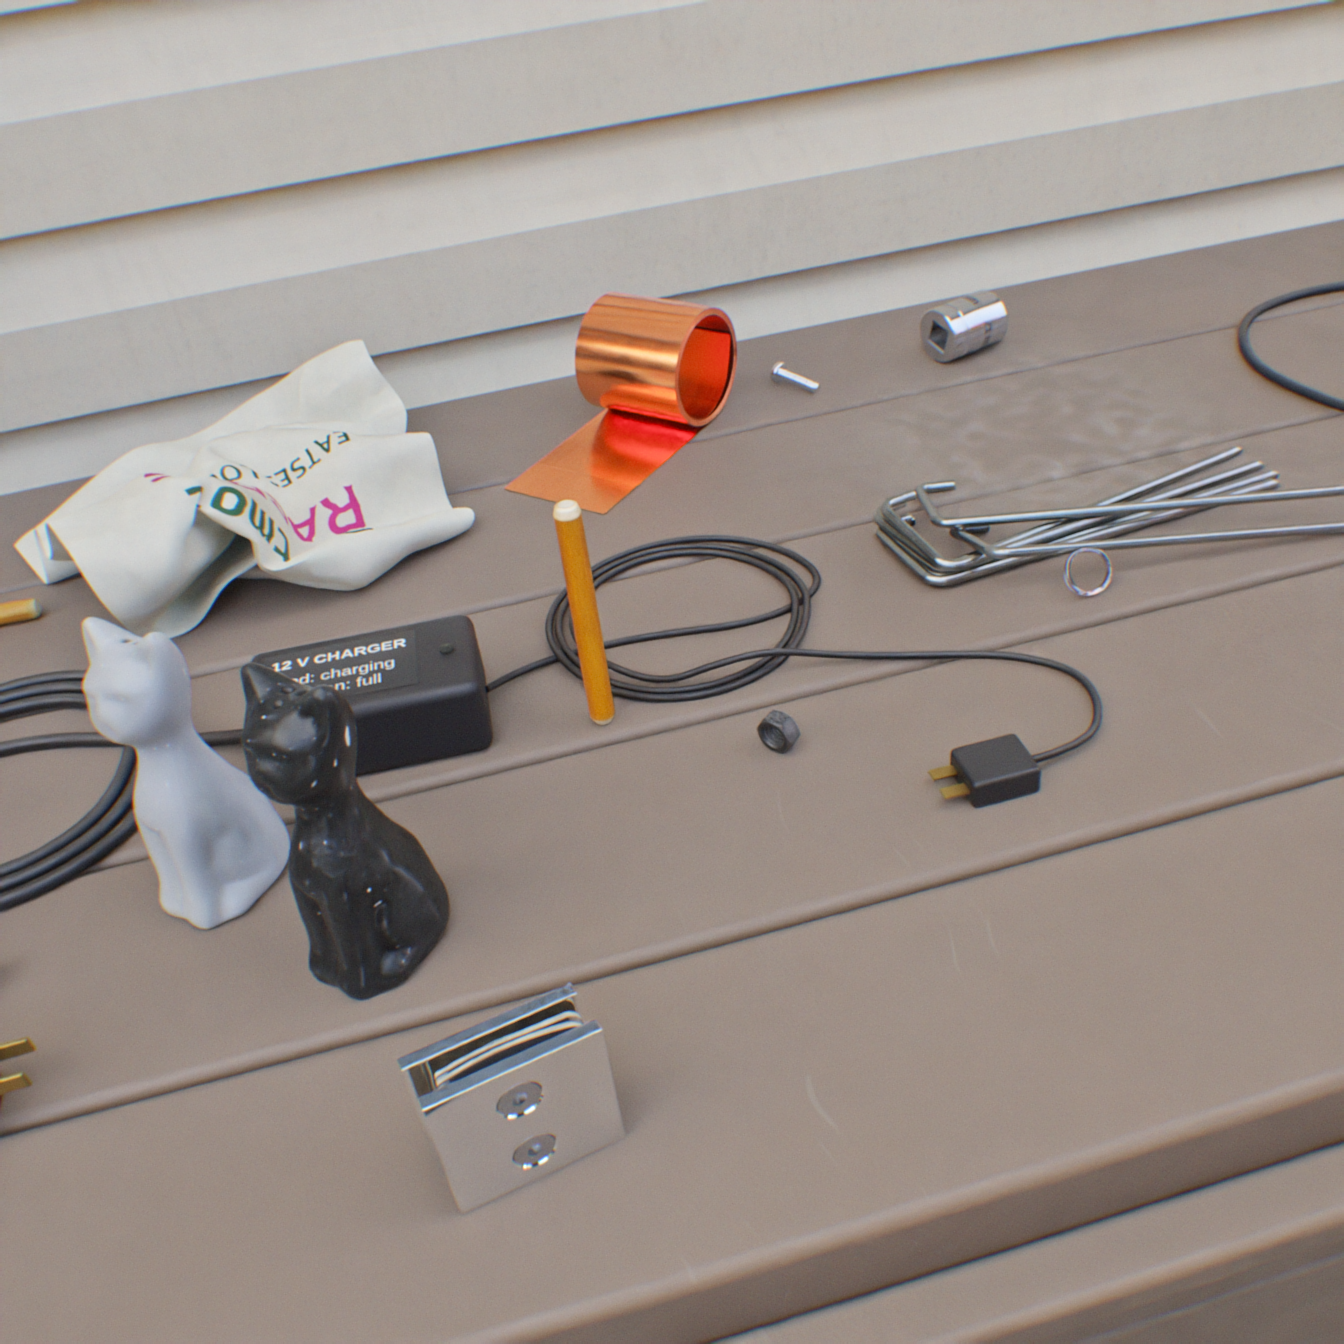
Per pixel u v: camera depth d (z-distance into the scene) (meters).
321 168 0.781
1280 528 0.573
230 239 0.799
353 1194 0.379
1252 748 0.482
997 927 0.430
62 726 0.567
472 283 0.842
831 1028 0.406
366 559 0.611
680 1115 0.388
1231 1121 0.371
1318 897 0.426
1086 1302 0.364
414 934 0.435
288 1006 0.435
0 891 0.487
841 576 0.595
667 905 0.453
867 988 0.417
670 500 0.662
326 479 0.649
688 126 0.830
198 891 0.457
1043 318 0.781
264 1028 0.429
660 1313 0.352
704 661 0.556
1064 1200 0.371
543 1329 0.344
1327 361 0.706
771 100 0.835
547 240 0.838
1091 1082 0.382
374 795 0.514
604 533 0.644
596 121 0.804
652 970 0.431
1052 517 0.593
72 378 0.814
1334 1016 0.390
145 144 0.750
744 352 0.786
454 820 0.496
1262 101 0.903
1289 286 0.783
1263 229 0.966
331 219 0.806
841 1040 0.403
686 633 0.571
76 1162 0.396
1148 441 0.659
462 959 0.443
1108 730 0.498
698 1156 0.377
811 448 0.688
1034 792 0.475
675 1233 0.359
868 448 0.682
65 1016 0.441
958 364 0.746
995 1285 0.369
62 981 0.453
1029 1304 0.364
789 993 0.418
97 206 0.762
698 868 0.465
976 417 0.696
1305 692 0.503
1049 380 0.720
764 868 0.461
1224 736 0.489
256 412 0.732
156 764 0.437
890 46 0.821
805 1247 0.354
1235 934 0.418
